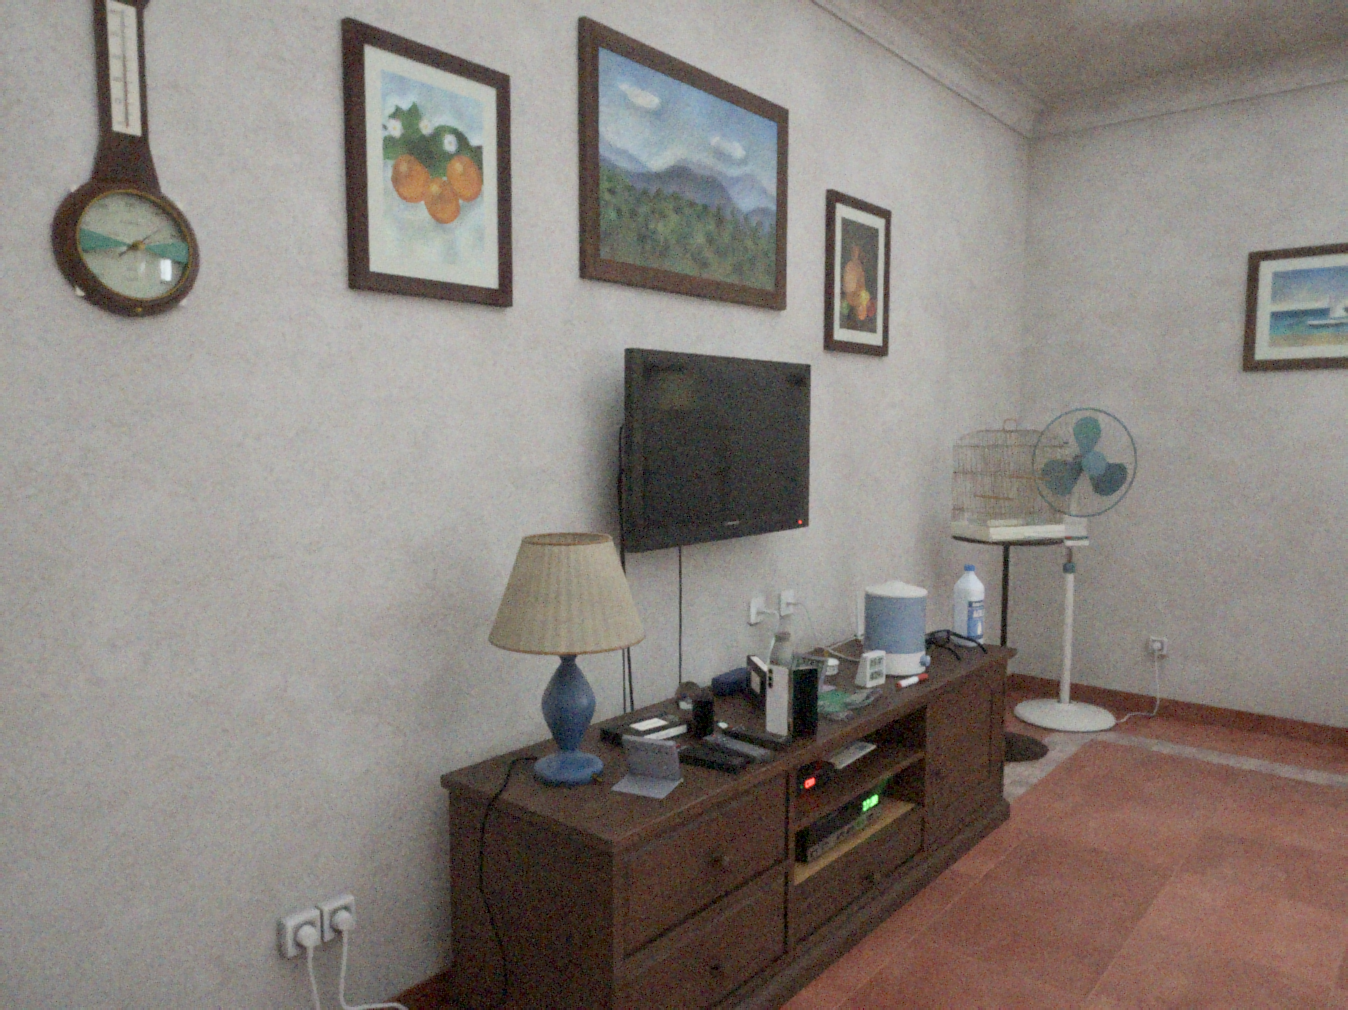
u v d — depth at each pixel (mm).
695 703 2108
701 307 2592
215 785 1649
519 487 2135
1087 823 2986
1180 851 2790
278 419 1698
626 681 2445
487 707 2100
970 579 2994
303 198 1710
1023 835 2898
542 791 1809
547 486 2199
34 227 1398
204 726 1629
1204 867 2689
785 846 2063
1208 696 3996
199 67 1562
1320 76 3597
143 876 1566
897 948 2270
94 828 1506
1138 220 4047
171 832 1597
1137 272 4063
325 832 1815
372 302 1828
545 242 2153
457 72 1923
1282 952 2255
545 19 2116
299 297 1715
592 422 2299
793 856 2073
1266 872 2660
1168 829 2942
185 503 1584
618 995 1657
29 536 1415
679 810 1726
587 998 1691
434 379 1946
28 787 1433
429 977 2017
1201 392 3939
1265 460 3810
